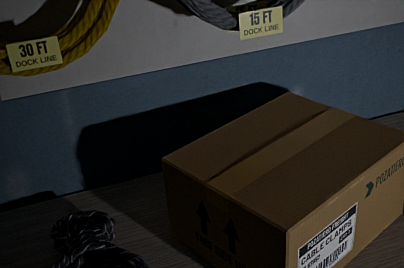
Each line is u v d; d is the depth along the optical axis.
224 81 1.019
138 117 0.991
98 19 0.788
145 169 1.052
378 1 1.058
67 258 0.789
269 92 1.067
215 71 1.001
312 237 0.676
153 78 0.964
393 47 1.121
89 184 1.024
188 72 0.983
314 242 0.685
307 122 0.863
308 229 0.661
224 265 0.777
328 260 0.734
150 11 0.907
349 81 1.124
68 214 0.886
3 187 0.964
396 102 1.199
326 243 0.711
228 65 1.005
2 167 0.945
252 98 1.059
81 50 0.787
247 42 1.000
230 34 0.980
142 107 0.984
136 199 0.977
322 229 0.688
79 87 0.924
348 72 1.111
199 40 0.964
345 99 1.143
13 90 0.891
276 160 0.768
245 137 0.837
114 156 1.014
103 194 0.999
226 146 0.816
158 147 1.038
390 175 0.788
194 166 0.771
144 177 1.041
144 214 0.935
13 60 0.755
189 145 0.826
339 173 0.729
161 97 0.988
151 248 0.854
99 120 0.967
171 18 0.926
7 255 0.865
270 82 1.056
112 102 0.959
